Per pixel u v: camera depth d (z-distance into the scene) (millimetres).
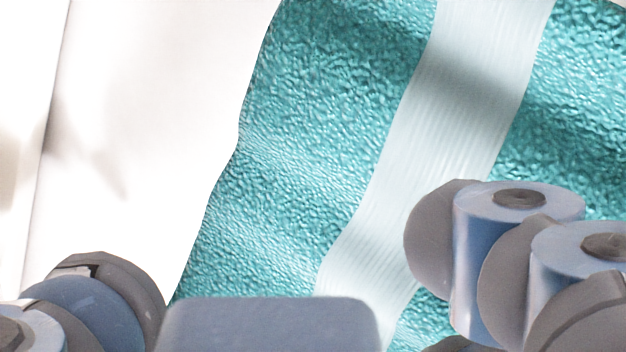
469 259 130
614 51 283
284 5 338
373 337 52
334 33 330
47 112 538
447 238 136
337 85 326
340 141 331
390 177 326
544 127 304
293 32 334
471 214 129
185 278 395
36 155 548
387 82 320
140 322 138
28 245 592
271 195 362
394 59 322
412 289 339
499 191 138
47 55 512
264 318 53
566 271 105
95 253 146
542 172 299
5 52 521
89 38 515
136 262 544
